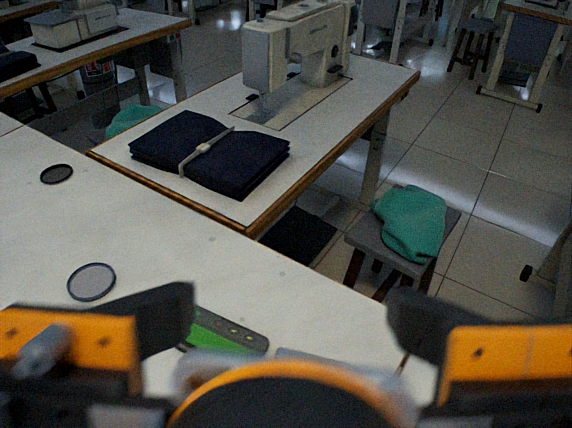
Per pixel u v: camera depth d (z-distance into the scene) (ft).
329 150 3.457
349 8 4.172
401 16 10.581
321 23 3.847
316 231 5.919
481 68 12.186
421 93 10.412
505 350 0.336
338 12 4.052
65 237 2.579
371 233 4.122
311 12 3.661
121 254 2.482
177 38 6.578
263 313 2.185
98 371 0.342
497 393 0.317
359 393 0.247
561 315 3.819
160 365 1.930
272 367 0.256
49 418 0.327
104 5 5.747
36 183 3.020
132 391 0.354
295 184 3.075
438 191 7.154
